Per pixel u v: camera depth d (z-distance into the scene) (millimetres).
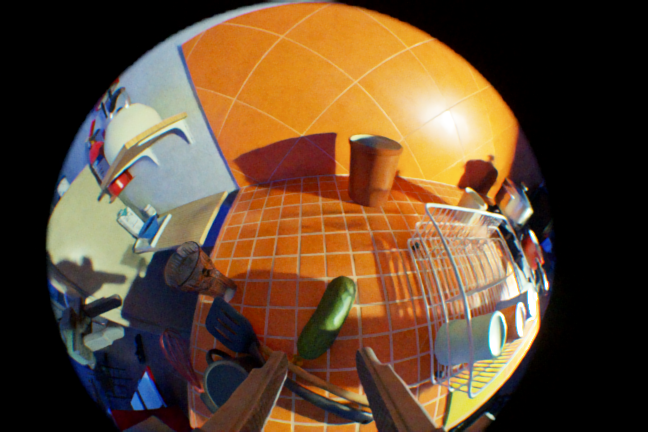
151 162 317
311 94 224
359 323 214
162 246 404
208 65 104
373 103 221
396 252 267
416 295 215
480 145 162
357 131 302
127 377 645
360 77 164
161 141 264
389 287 234
